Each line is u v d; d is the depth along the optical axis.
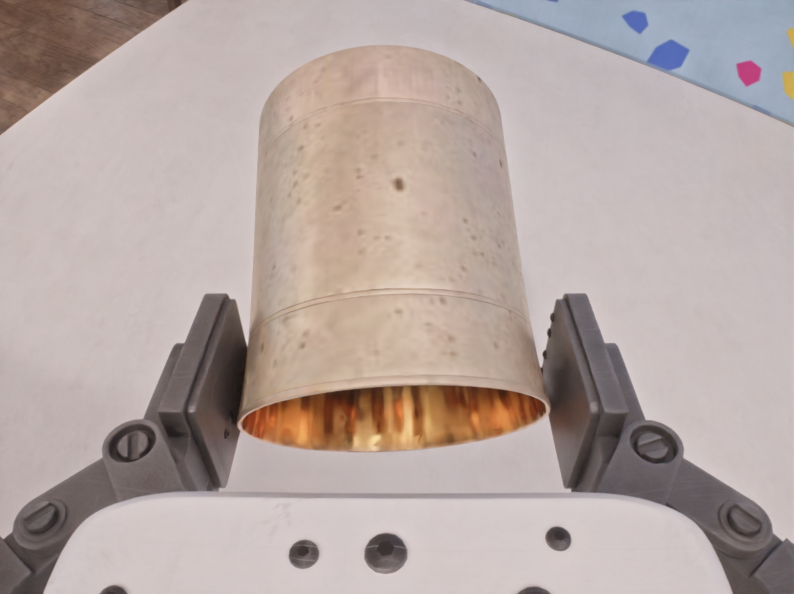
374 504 0.085
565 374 0.135
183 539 0.080
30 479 0.346
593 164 0.521
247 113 0.541
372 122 0.144
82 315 0.414
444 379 0.118
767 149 0.549
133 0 2.043
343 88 0.150
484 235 0.141
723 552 0.101
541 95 0.573
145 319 0.415
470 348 0.124
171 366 0.134
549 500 0.085
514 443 0.375
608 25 0.604
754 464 0.371
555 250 0.464
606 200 0.497
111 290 0.427
